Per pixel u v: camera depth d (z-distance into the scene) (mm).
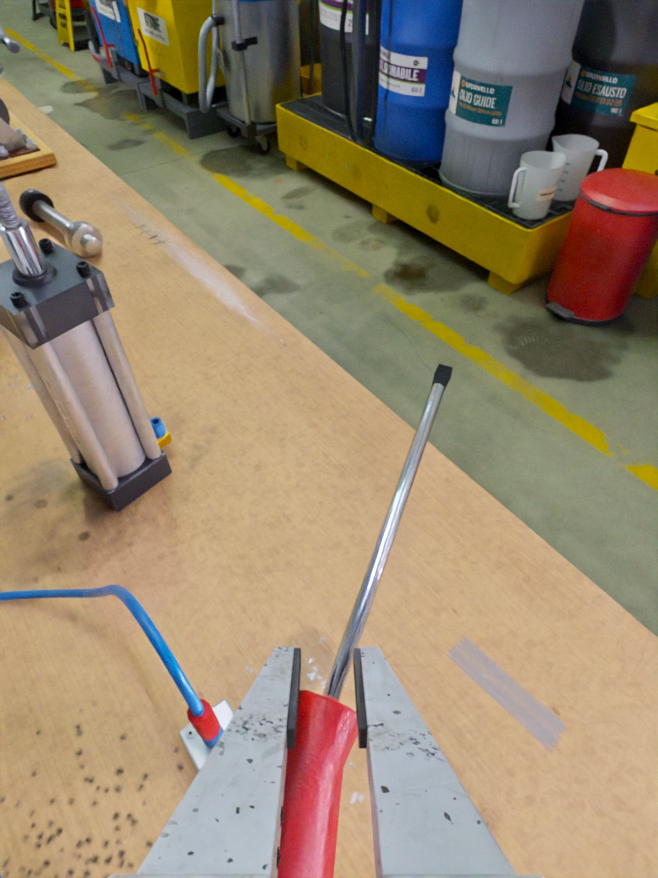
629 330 2014
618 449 1646
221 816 110
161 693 357
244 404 529
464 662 366
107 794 321
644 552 1420
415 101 2147
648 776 324
